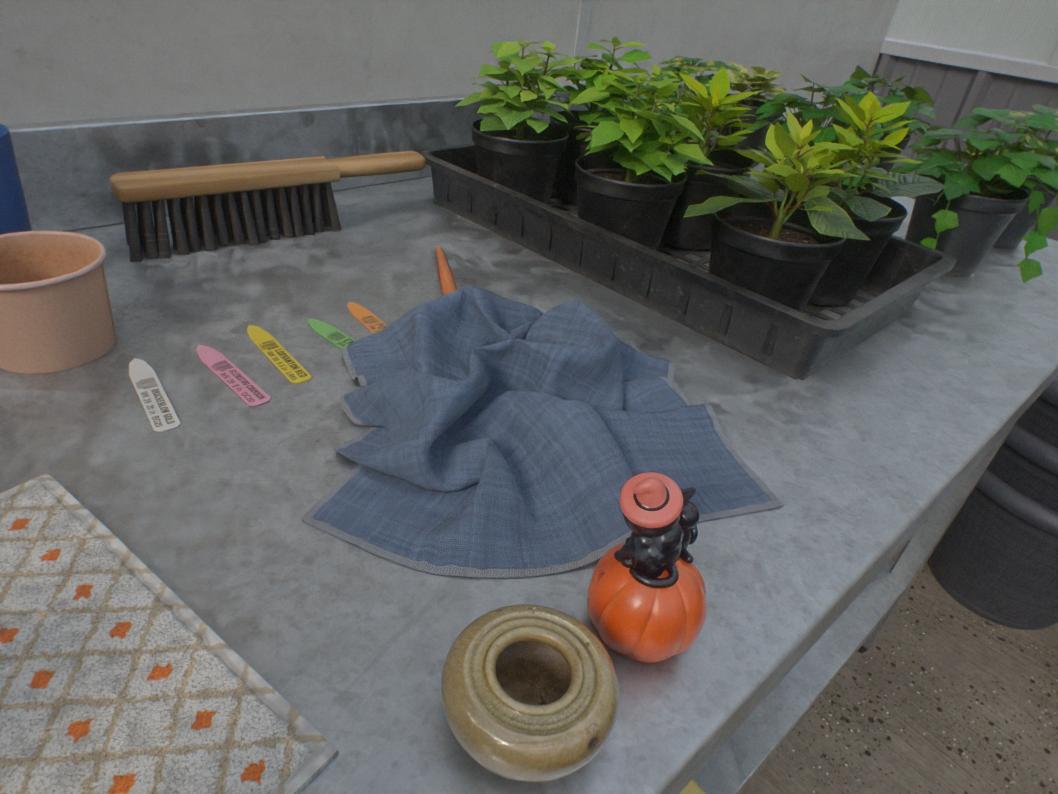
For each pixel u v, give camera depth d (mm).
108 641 305
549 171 780
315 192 709
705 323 608
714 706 309
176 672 296
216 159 739
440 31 871
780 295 576
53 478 386
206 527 371
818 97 1607
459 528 368
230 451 425
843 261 648
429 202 850
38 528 355
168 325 545
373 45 821
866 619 1151
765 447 480
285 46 754
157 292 590
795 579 378
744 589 369
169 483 397
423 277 665
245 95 751
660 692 313
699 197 739
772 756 1164
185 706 283
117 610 319
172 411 451
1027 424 1233
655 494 287
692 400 523
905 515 433
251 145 756
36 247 504
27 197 641
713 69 967
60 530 355
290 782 262
